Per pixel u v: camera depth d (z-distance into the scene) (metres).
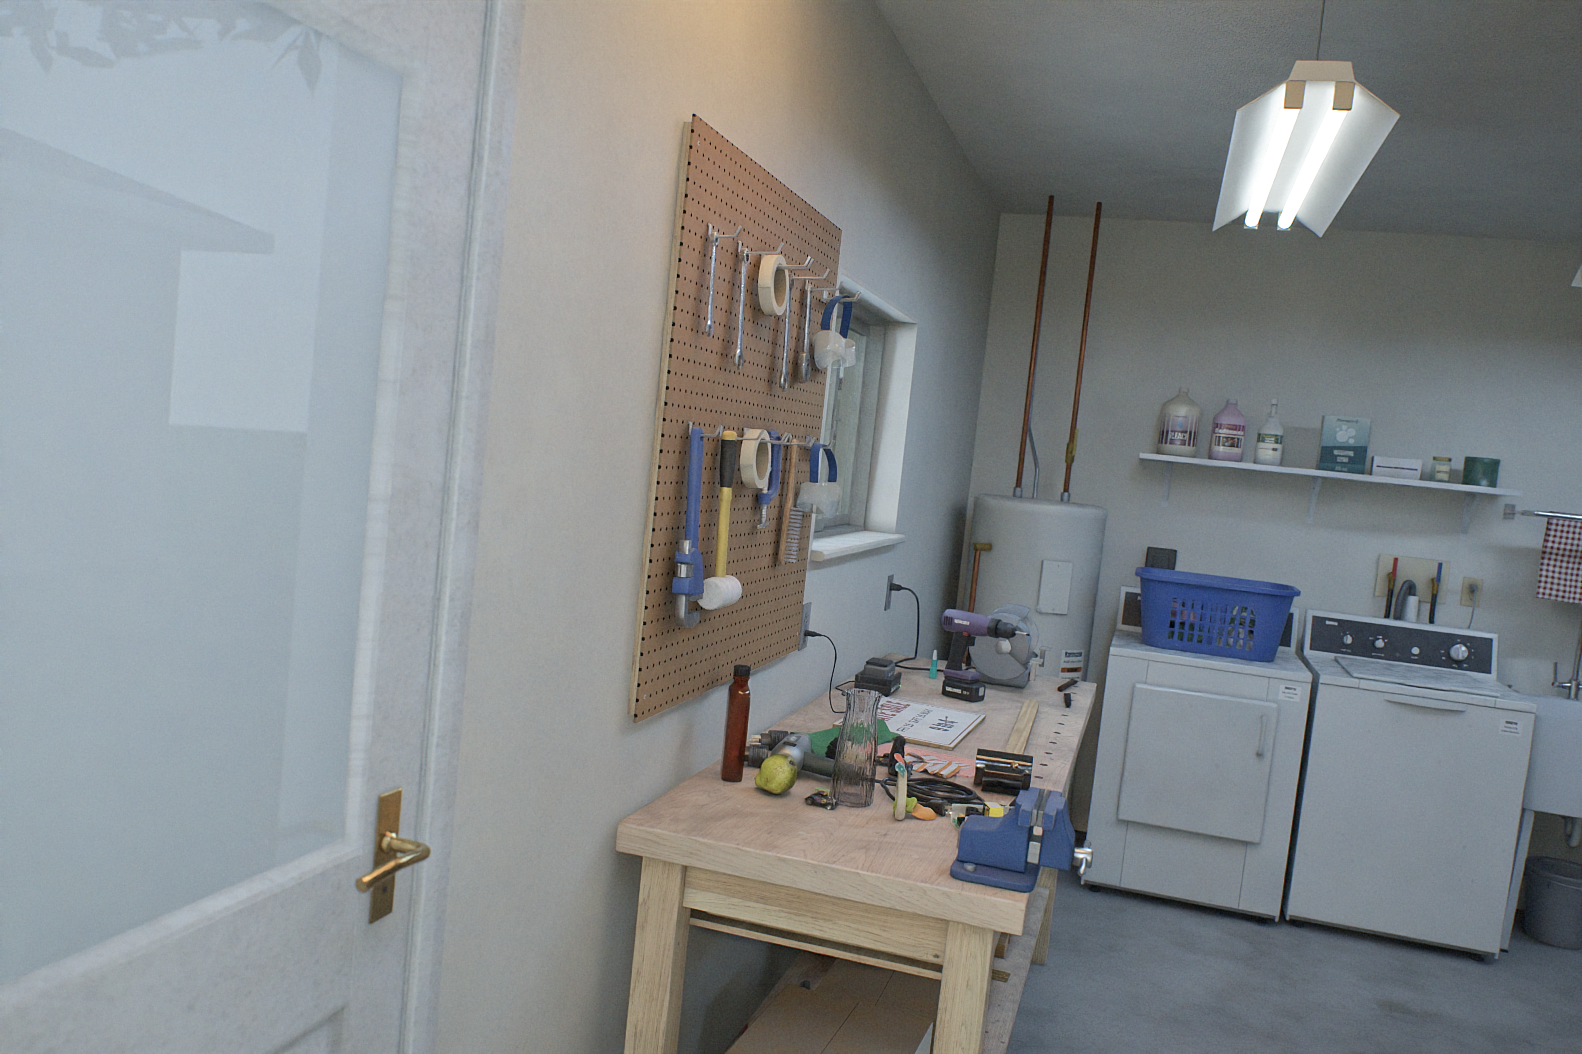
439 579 1.442
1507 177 3.880
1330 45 2.922
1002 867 1.912
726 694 2.508
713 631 2.317
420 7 1.279
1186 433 4.906
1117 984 3.709
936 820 2.191
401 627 1.382
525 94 1.494
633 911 2.157
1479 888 4.145
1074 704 3.432
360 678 1.336
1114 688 4.437
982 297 5.088
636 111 1.792
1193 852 4.376
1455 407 4.806
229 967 1.172
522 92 1.487
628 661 2.006
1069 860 1.884
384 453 1.322
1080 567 4.745
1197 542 5.106
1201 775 4.327
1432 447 4.835
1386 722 4.214
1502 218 4.418
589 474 1.788
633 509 1.953
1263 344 5.004
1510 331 4.740
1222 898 4.353
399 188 1.300
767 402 2.464
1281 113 2.486
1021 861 1.903
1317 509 4.966
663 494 2.004
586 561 1.813
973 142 4.176
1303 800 4.301
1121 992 3.653
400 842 1.386
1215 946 4.097
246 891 1.193
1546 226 4.462
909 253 3.659
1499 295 4.746
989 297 5.272
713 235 2.036
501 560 1.575
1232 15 2.805
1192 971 3.865
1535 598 4.746
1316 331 4.944
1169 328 5.109
